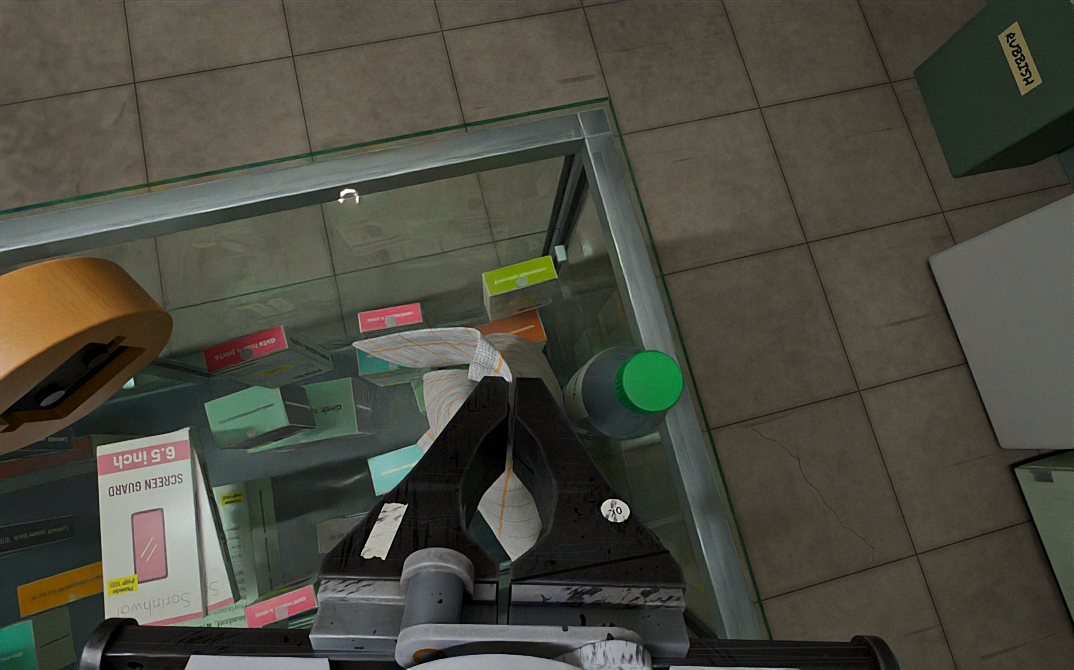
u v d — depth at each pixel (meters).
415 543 0.138
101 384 0.389
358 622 0.124
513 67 1.521
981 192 1.538
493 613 0.127
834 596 1.305
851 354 1.423
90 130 1.410
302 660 0.121
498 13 1.550
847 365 1.417
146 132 1.418
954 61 1.467
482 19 1.543
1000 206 1.533
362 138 1.452
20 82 1.422
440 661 0.103
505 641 0.108
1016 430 1.302
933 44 1.622
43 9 1.465
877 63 1.598
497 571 0.133
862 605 1.305
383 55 1.503
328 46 1.497
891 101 1.576
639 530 0.144
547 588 0.131
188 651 0.122
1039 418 1.241
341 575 0.130
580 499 0.152
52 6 1.469
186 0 1.497
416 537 0.139
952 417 1.408
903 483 1.367
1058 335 1.160
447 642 0.108
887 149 1.545
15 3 1.464
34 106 1.413
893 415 1.399
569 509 0.149
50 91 1.423
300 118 1.452
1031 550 1.356
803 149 1.529
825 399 1.396
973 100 1.436
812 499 1.346
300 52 1.489
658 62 1.552
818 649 0.130
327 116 1.458
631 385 0.266
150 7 1.486
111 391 0.406
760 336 1.417
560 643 0.109
